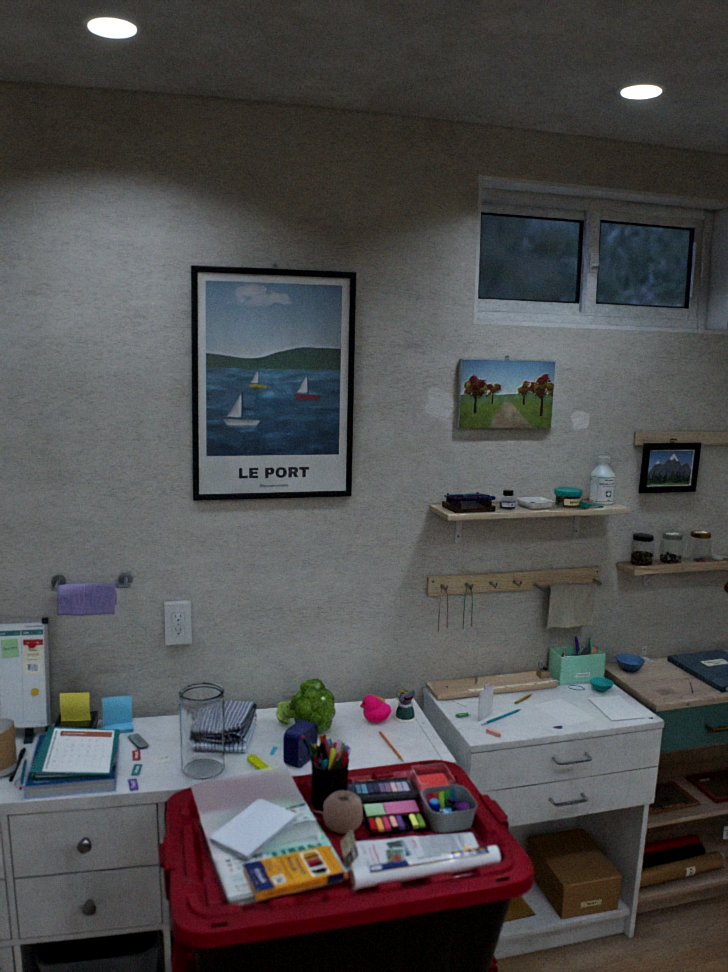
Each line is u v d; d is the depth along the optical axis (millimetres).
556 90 1887
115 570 2139
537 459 2414
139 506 2128
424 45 1629
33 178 1926
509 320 2428
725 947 2310
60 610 2037
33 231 1947
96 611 2064
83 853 1761
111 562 2133
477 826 1676
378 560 2333
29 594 2090
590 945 2327
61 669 2145
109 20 1505
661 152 2354
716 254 2549
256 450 2177
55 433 2041
